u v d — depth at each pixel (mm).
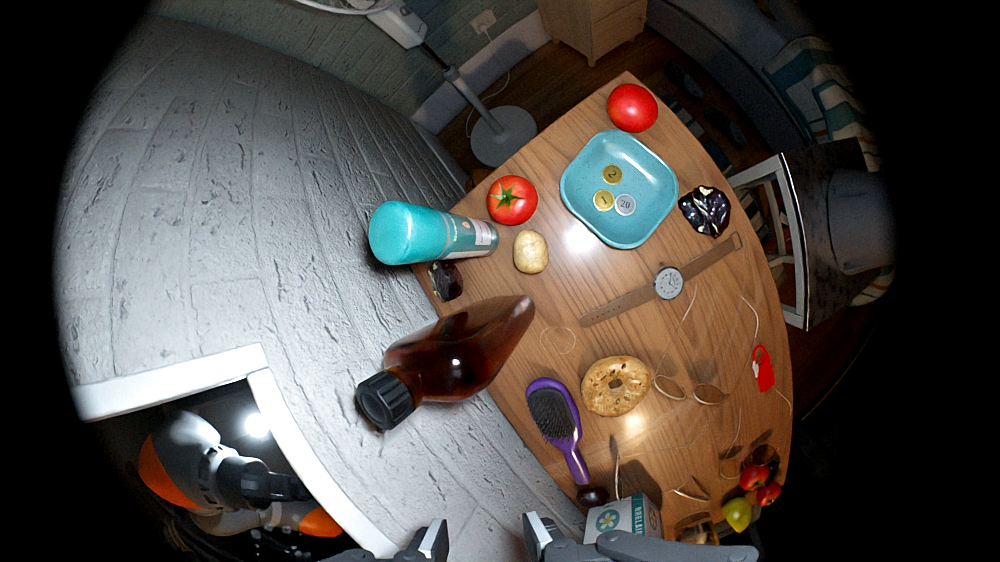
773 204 386
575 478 238
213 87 154
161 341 58
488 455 246
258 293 157
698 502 140
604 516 201
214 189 145
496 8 619
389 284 317
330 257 257
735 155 563
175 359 64
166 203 87
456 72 582
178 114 96
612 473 227
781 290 478
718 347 168
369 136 547
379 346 242
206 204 132
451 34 684
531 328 276
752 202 547
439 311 335
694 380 182
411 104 962
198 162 130
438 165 898
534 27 774
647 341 213
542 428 247
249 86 235
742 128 507
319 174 312
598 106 213
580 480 234
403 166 608
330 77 577
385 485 139
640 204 204
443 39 694
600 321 236
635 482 208
